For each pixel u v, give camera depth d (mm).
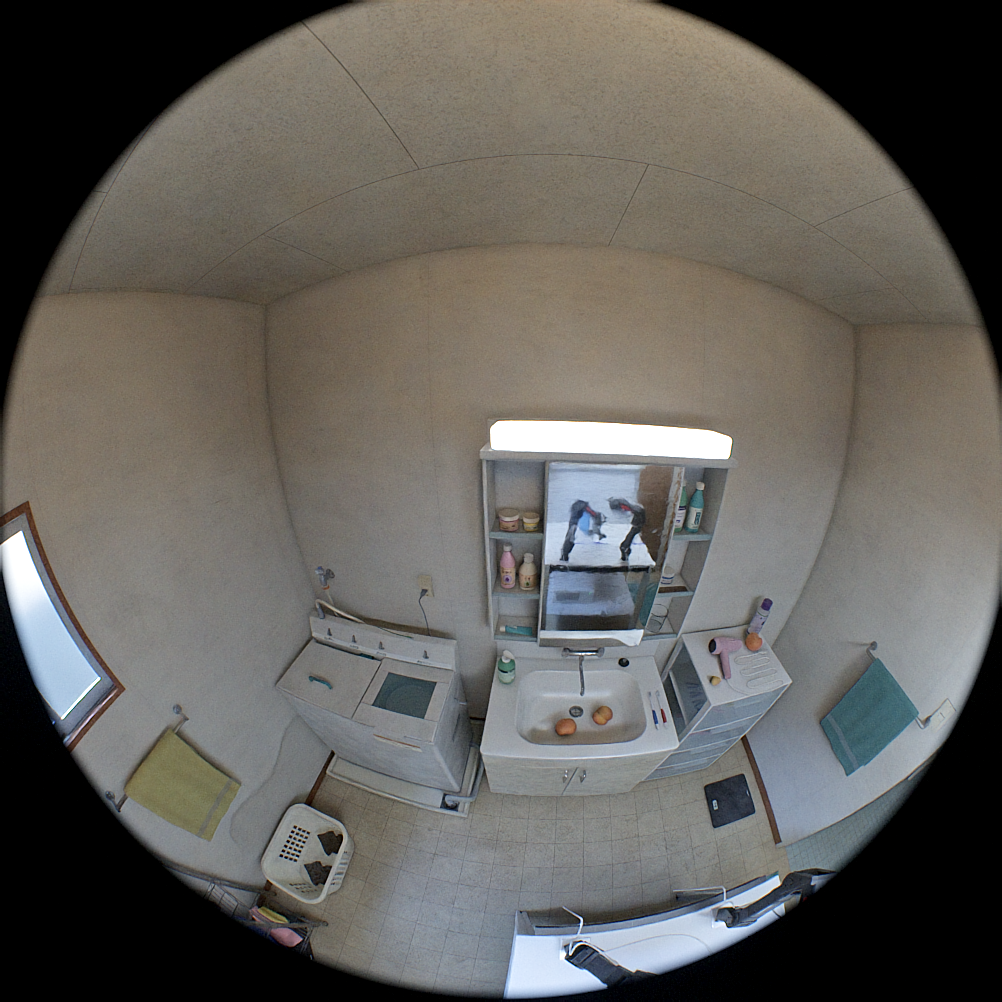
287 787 731
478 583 1165
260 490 1008
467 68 117
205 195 176
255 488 979
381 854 641
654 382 839
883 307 316
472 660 1342
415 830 824
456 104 190
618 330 802
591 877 546
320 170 275
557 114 213
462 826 881
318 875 387
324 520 1167
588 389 877
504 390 910
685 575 991
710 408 835
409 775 1027
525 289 793
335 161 265
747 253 509
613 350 825
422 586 1175
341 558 1225
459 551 1124
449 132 257
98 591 251
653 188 375
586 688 1158
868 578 581
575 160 334
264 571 1008
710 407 834
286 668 1033
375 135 229
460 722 1173
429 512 1084
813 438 784
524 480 991
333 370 943
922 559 305
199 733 447
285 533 1161
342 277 819
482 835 835
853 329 572
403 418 977
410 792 1035
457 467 1013
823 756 440
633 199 436
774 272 543
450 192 452
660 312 759
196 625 611
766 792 637
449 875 587
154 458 498
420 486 1053
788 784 535
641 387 851
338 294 843
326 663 1069
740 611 1085
